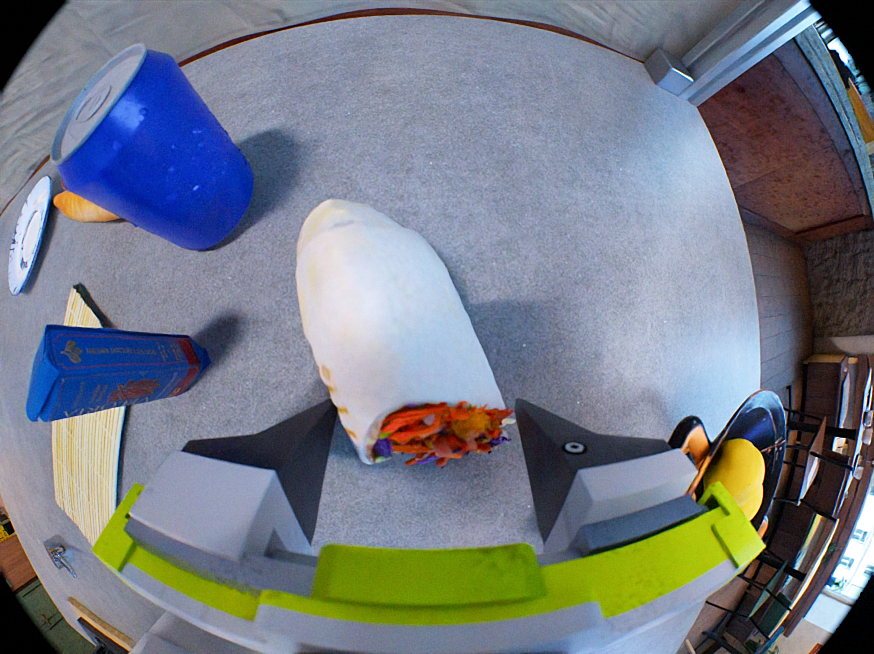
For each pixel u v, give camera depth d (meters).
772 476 0.136
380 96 0.172
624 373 0.184
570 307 0.180
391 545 0.163
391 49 0.174
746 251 0.212
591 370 0.181
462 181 0.175
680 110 0.211
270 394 0.158
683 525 0.057
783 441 0.133
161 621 0.087
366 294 0.079
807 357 1.254
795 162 0.459
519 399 0.131
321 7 0.156
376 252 0.086
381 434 0.099
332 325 0.081
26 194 0.108
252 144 0.161
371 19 0.173
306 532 0.082
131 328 0.146
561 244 0.181
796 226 1.003
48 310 0.127
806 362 1.191
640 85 0.204
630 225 0.189
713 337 0.198
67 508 0.110
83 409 0.064
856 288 0.726
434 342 0.092
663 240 0.193
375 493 0.163
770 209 0.908
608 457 0.077
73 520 0.111
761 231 1.167
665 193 0.197
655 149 0.199
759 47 0.078
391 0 0.167
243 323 0.158
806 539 0.737
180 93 0.065
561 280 0.180
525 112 0.183
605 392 0.182
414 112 0.174
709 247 0.202
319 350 0.091
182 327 0.152
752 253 1.130
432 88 0.176
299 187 0.164
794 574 0.563
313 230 0.092
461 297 0.173
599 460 0.077
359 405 0.082
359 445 0.094
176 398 0.150
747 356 0.206
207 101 0.155
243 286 0.158
